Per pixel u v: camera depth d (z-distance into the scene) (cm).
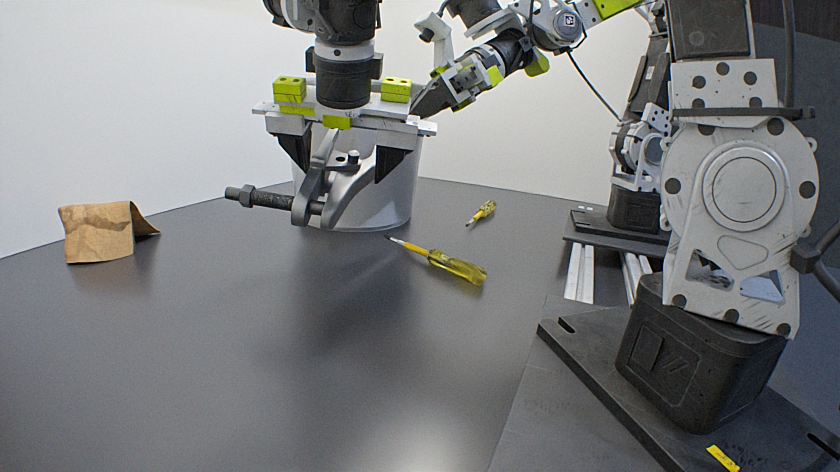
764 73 12.6
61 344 25.3
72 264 40.2
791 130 12.8
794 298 13.6
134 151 57.6
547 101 93.1
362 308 38.0
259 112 37.5
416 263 50.2
